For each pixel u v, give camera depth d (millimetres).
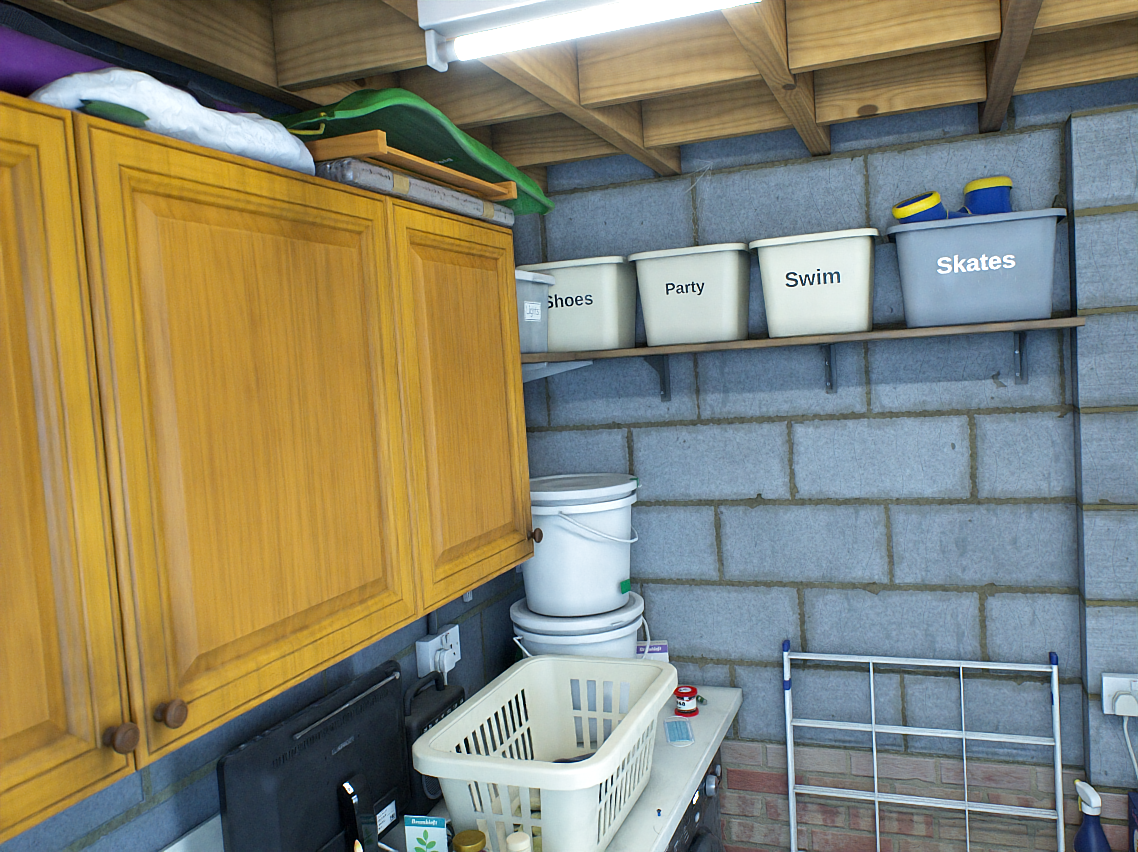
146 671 1030
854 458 2429
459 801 1696
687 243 2539
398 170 1608
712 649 2610
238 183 1198
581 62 1803
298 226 1325
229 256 1181
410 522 1570
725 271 2250
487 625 2509
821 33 1650
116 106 1025
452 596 1685
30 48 1078
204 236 1141
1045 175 2218
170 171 1090
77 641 951
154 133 1075
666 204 2551
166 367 1080
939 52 1973
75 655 951
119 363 1011
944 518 2363
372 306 1484
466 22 1220
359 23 1514
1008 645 2334
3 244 896
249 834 1448
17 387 903
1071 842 2320
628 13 1140
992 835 2385
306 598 1299
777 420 2492
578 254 2654
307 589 1302
